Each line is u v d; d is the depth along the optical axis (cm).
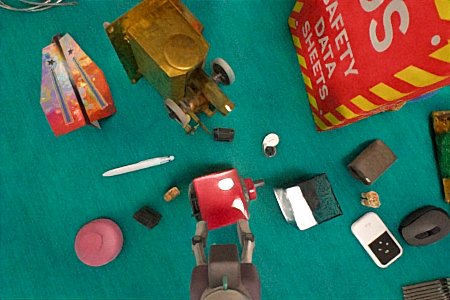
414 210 47.2
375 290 45.4
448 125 47.8
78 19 50.5
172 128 48.3
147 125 48.3
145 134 48.1
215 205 34.2
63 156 47.4
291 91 49.5
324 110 43.8
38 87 48.8
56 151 47.4
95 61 49.6
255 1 51.6
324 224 46.6
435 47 21.6
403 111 49.4
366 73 31.0
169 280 45.1
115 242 42.1
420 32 22.7
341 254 46.1
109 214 46.3
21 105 48.4
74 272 45.0
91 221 43.5
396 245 45.1
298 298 45.1
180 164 47.5
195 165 47.5
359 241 45.7
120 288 44.8
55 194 46.5
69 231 45.8
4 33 50.0
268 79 49.7
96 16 50.7
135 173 47.2
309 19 42.1
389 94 28.0
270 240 46.2
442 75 21.6
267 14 51.3
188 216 46.4
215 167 47.5
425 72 23.1
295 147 48.2
